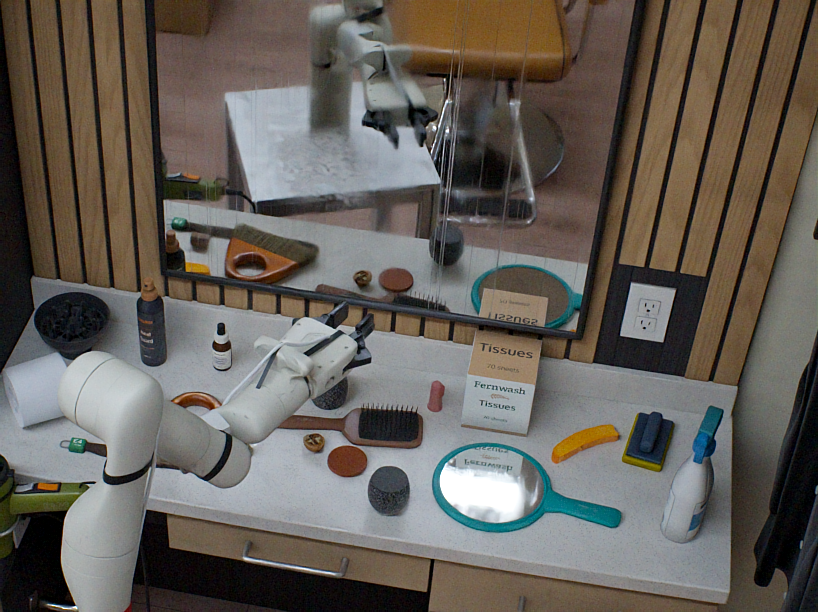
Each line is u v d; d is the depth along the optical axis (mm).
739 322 2394
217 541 2380
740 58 2072
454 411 2498
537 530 2311
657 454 2423
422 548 2283
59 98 2310
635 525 2332
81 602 1744
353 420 2449
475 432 2464
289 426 2432
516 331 2484
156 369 2524
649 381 2498
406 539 2280
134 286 2555
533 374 2399
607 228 2311
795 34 2032
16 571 2735
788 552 2540
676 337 2445
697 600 2291
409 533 2290
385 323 2519
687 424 2511
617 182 2250
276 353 2001
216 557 3040
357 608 3079
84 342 2459
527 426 2445
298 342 2083
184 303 2553
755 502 2707
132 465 1654
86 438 2391
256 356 2566
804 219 2270
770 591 2870
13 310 2514
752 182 2209
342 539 2299
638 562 2275
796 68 2074
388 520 2307
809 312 2390
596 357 2503
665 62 2097
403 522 2306
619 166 2230
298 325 2114
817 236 2268
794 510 2449
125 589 1761
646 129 2177
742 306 2371
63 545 1730
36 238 2517
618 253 2348
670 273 2358
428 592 3004
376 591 3029
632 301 2405
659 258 2334
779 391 2515
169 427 1777
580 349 2489
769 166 2192
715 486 2406
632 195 2262
